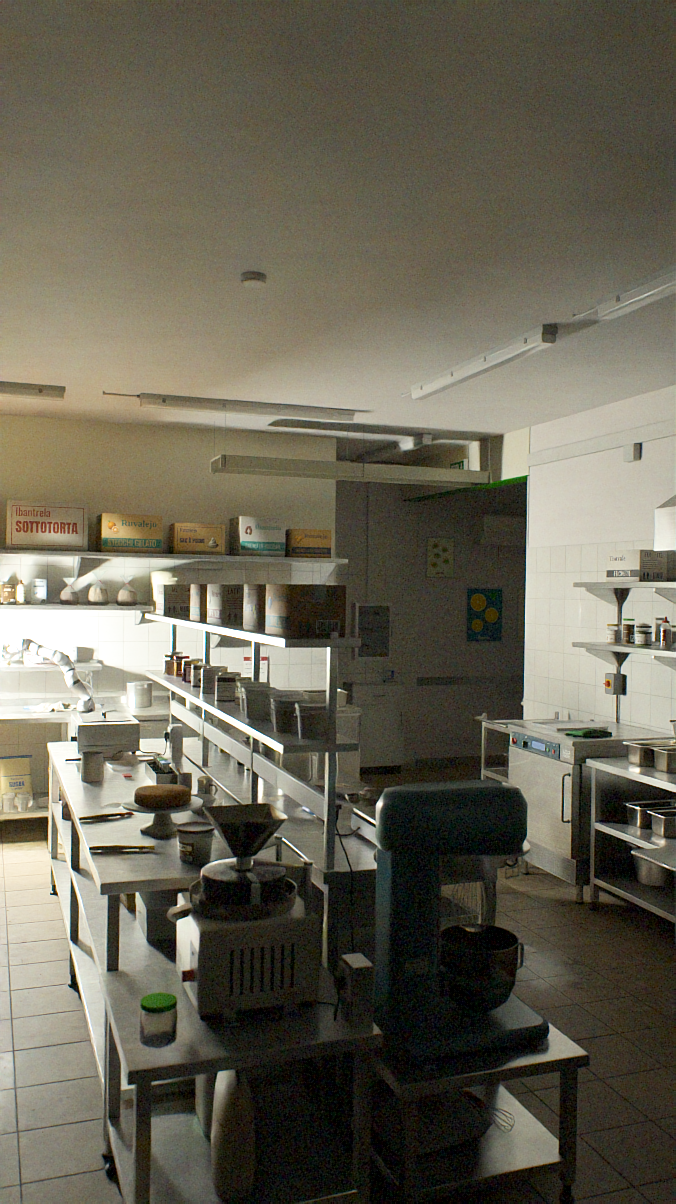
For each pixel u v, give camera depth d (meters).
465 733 10.225
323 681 8.361
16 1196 2.907
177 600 5.559
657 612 6.152
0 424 7.465
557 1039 2.991
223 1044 2.585
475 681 10.250
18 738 7.525
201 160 2.974
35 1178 2.997
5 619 7.482
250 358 5.524
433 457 9.287
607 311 4.237
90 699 6.584
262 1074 3.269
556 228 3.483
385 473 7.707
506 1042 2.919
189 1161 2.795
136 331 4.978
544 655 7.393
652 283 3.945
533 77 2.465
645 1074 3.707
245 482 8.121
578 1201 2.926
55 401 6.907
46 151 2.929
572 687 7.034
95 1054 3.364
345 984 2.718
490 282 4.101
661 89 2.514
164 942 3.510
